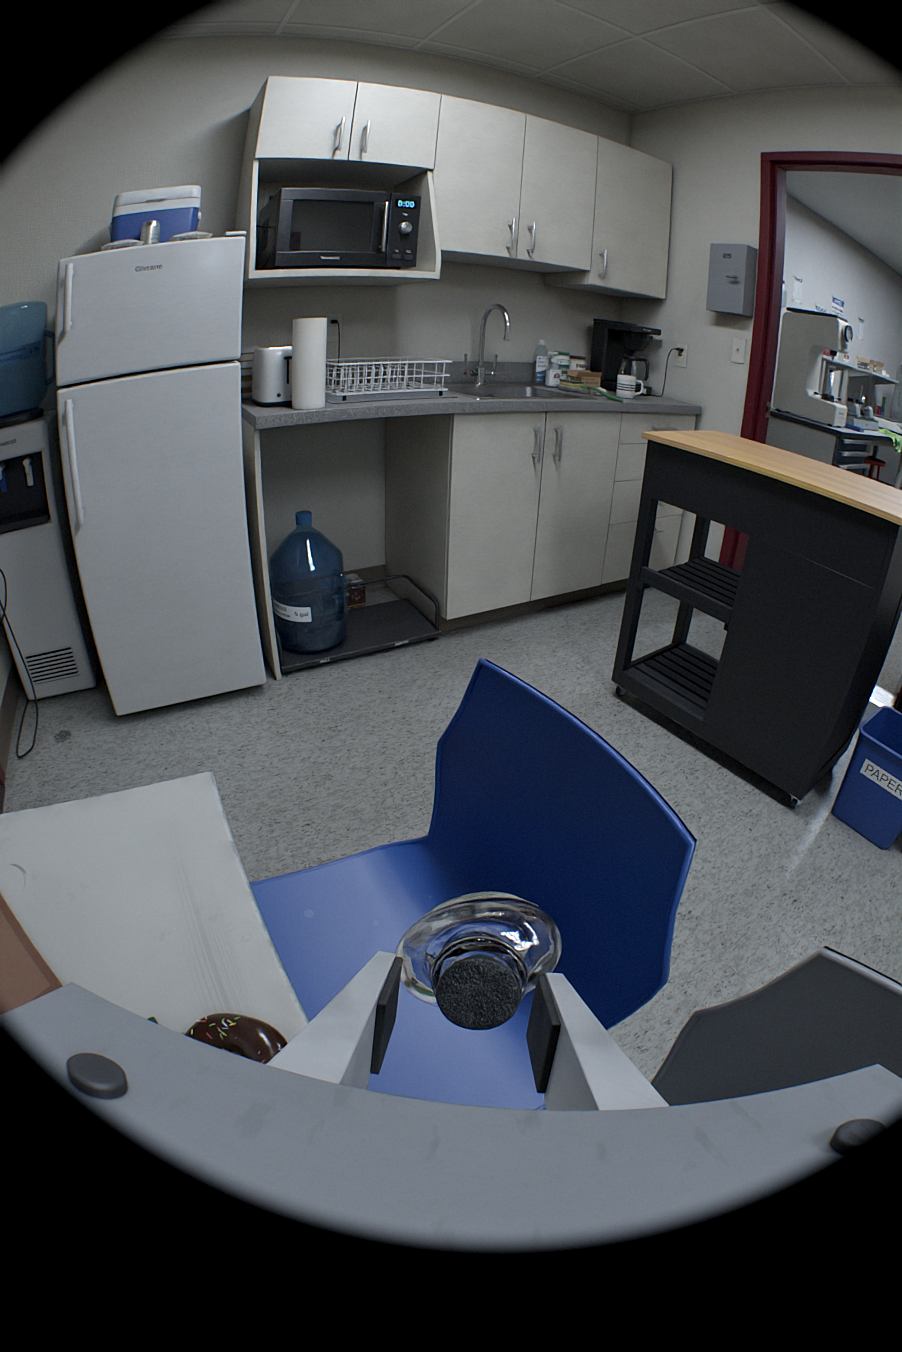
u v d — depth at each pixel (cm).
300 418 162.8
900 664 229.4
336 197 153.1
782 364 341.2
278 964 36.1
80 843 41.7
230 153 156.3
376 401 183.8
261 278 154.2
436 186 176.7
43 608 155.0
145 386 131.3
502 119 174.5
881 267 410.6
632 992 48.2
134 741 157.1
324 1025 8.1
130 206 127.2
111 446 132.1
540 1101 45.5
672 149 219.3
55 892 35.7
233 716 176.2
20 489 145.0
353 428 235.4
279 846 131.3
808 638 136.8
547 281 250.1
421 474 220.9
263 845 130.7
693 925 116.4
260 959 36.1
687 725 176.0
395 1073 49.1
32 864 37.4
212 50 126.2
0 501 141.5
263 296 191.8
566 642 235.6
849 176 235.3
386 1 121.4
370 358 208.9
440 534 216.0
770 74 146.9
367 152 158.0
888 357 468.0
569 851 59.3
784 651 143.5
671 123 213.0
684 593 167.8
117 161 132.8
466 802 73.9
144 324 123.9
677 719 179.0
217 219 167.5
